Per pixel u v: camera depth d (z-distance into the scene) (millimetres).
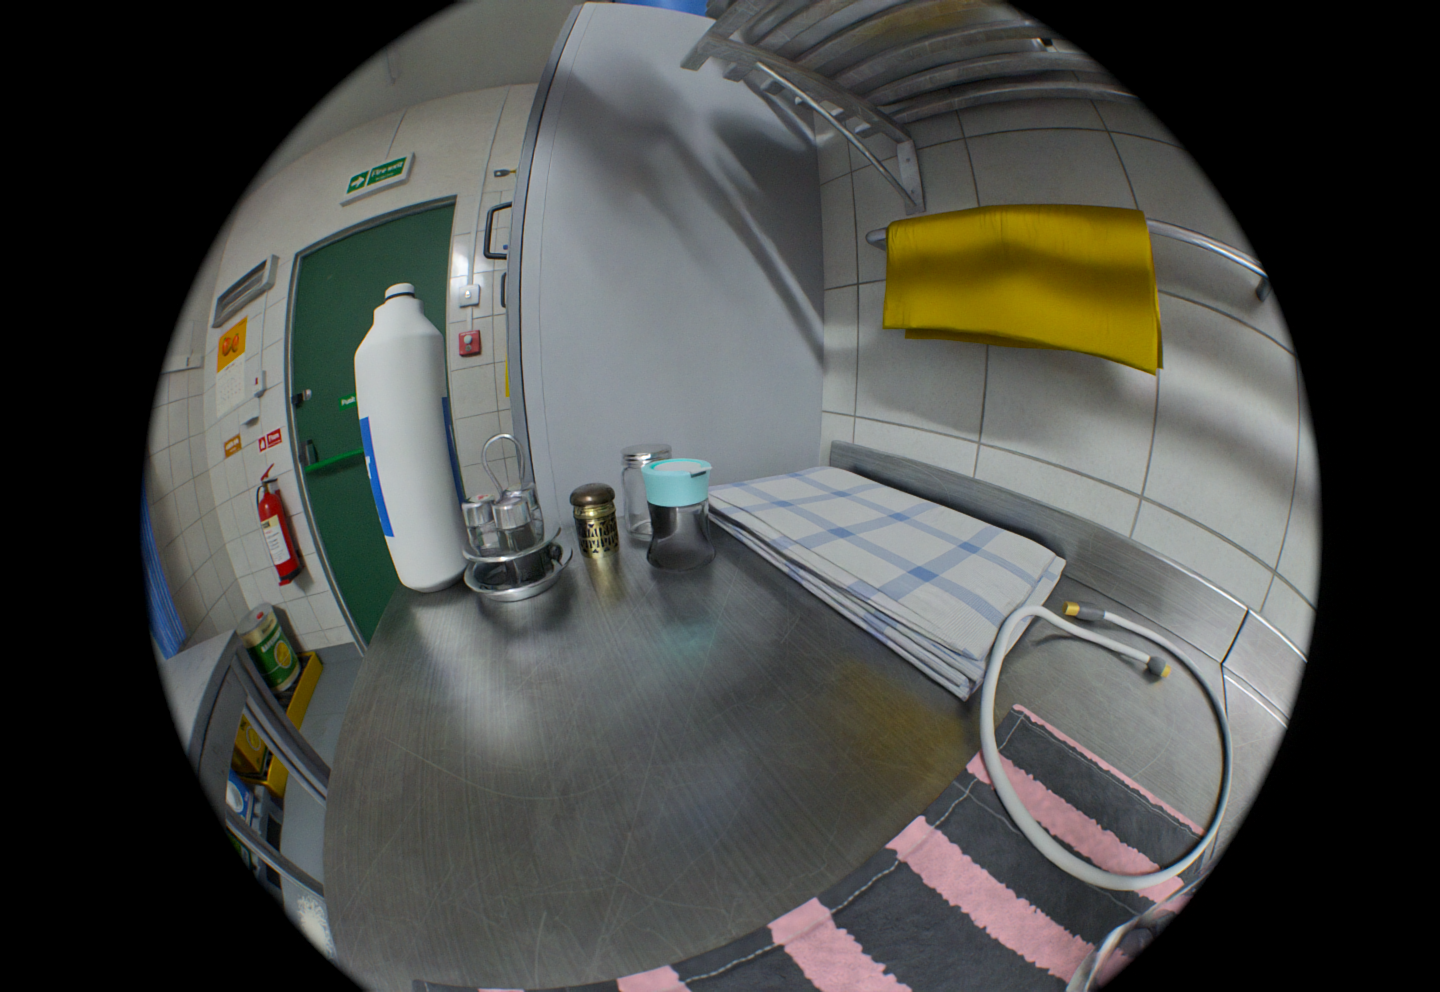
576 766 131
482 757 124
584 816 109
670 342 409
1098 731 108
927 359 376
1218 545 103
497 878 72
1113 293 125
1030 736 122
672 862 94
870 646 208
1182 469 137
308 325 614
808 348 508
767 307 452
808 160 378
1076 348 175
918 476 413
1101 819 62
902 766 129
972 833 88
